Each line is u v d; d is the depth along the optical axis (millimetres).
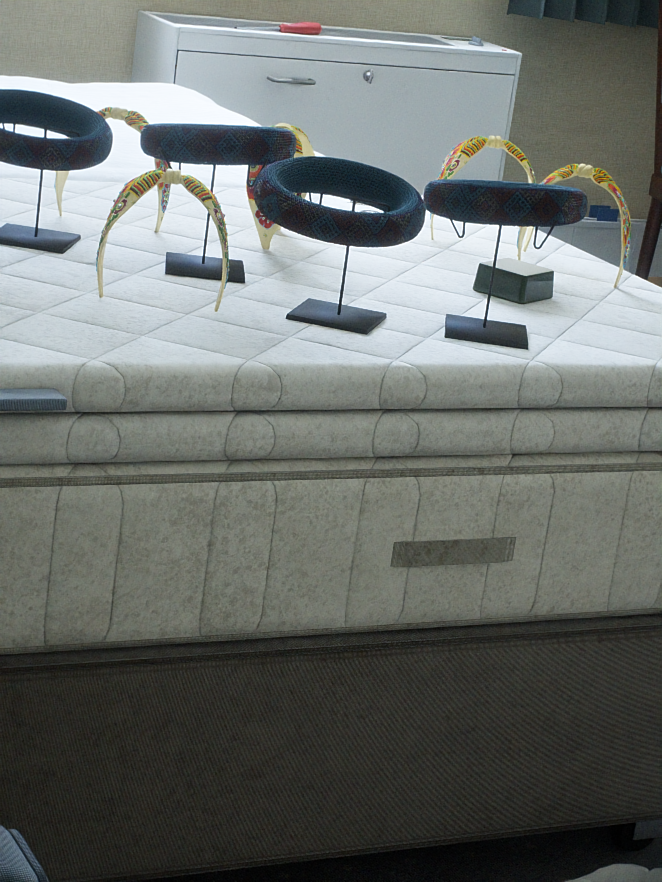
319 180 2262
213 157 2369
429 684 2272
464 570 2246
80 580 2048
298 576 2156
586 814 2434
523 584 2286
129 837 2169
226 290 2354
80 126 2413
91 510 2028
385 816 2306
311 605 2175
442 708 2291
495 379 2193
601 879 2303
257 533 2118
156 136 2390
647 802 2470
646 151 5311
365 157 4714
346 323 2261
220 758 2185
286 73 4562
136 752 2138
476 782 2346
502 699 2323
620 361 2285
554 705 2359
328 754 2244
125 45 4621
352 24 4842
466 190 2264
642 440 2302
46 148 2287
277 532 2128
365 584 2196
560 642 2334
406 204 2189
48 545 2020
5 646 2041
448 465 2209
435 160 4794
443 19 4939
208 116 3871
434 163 4795
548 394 2227
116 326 2142
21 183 2770
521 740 2355
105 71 4621
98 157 2335
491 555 2250
